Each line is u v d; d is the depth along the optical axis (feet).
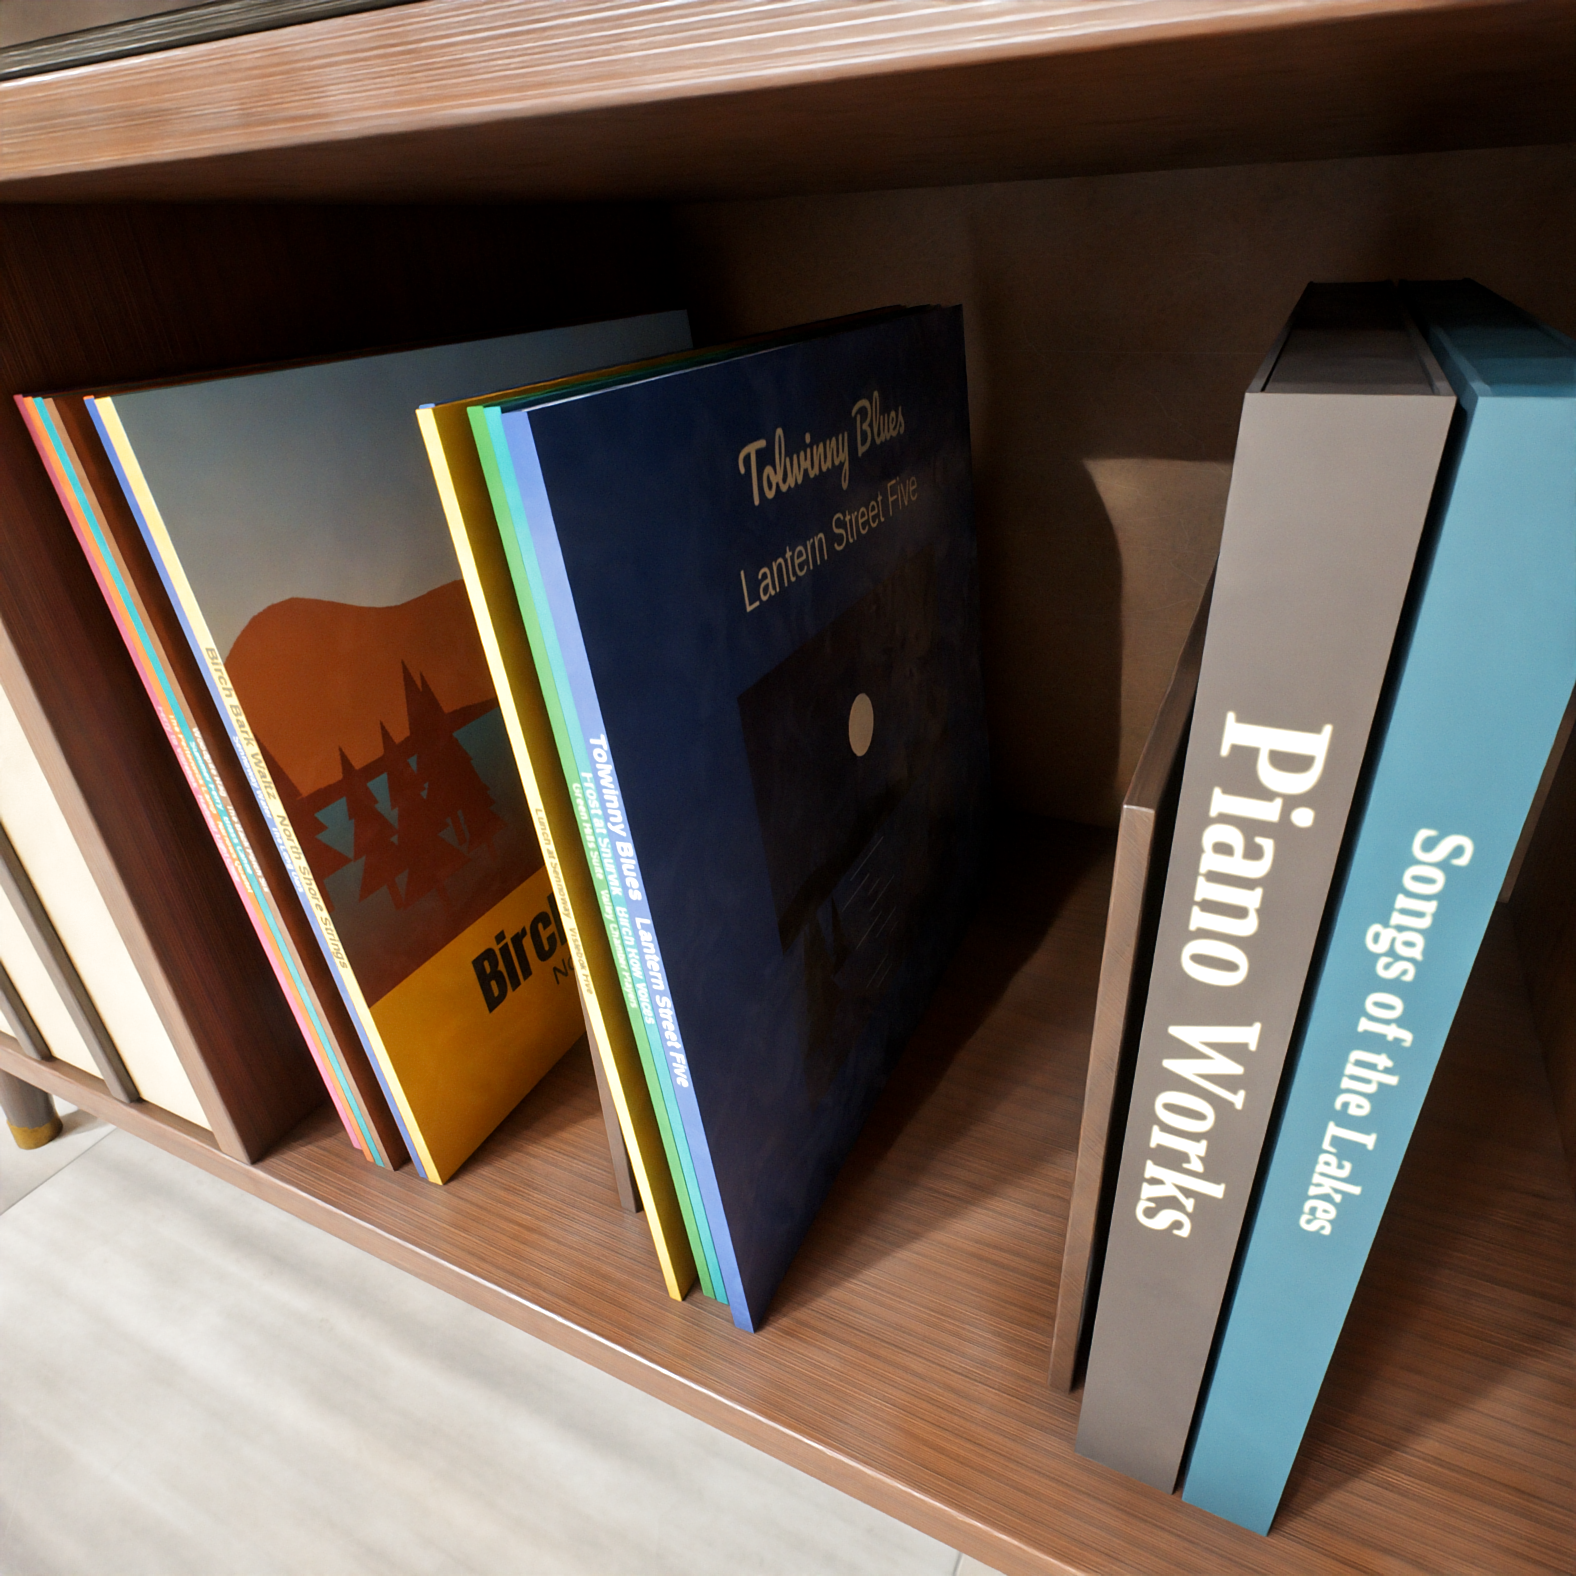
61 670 1.082
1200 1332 0.880
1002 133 0.774
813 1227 1.295
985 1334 1.160
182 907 1.257
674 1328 1.183
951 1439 1.061
